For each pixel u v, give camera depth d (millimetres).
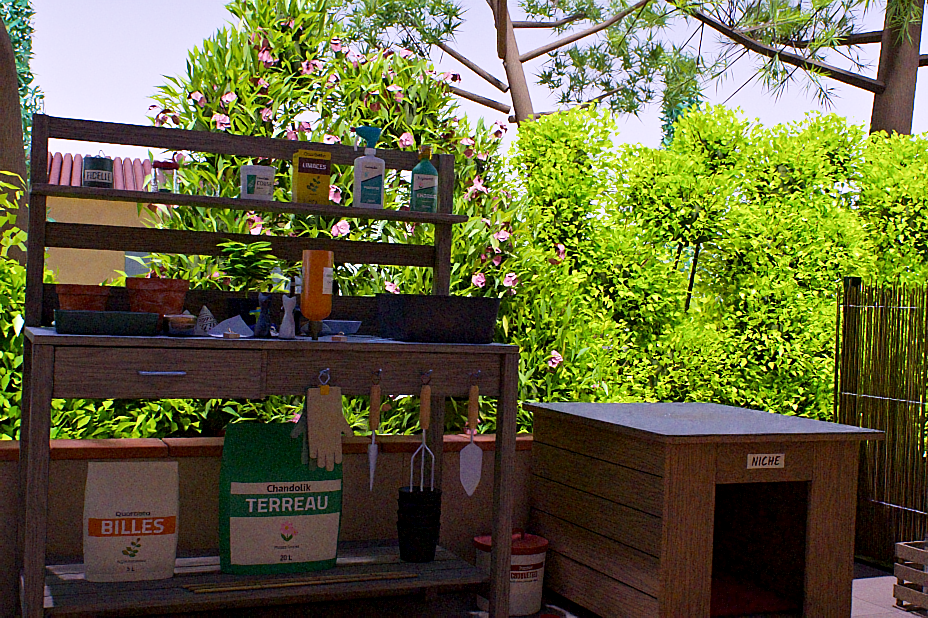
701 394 4640
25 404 2994
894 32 7126
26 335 2862
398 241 4207
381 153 3421
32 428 2529
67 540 3130
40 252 3000
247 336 2893
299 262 3891
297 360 2802
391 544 3388
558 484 3504
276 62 4041
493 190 4565
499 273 4235
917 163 5445
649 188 4737
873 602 3697
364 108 4244
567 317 4219
